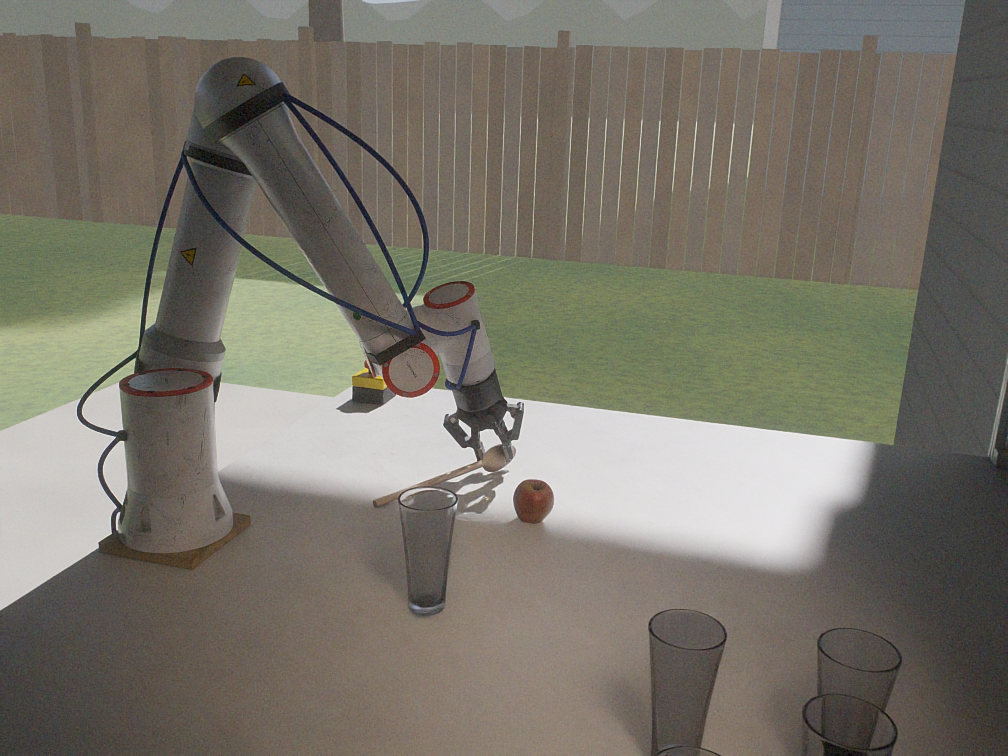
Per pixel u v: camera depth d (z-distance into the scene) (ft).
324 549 4.257
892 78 23.992
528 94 26.748
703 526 4.617
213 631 3.593
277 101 3.837
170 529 4.051
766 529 4.609
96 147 31.289
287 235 30.129
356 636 3.592
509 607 3.831
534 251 27.909
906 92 23.984
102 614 3.681
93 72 30.604
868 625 3.791
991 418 7.609
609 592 3.973
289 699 3.210
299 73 28.430
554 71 26.372
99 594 3.823
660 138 26.021
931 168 24.276
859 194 24.933
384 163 3.833
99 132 31.157
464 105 27.363
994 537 4.609
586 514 4.705
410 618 3.726
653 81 25.681
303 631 3.613
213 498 4.208
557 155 26.834
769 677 3.426
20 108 31.771
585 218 27.210
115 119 30.827
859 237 25.212
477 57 26.889
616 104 26.122
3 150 32.423
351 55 27.949
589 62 26.035
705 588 4.033
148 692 3.222
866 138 24.530
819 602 3.952
